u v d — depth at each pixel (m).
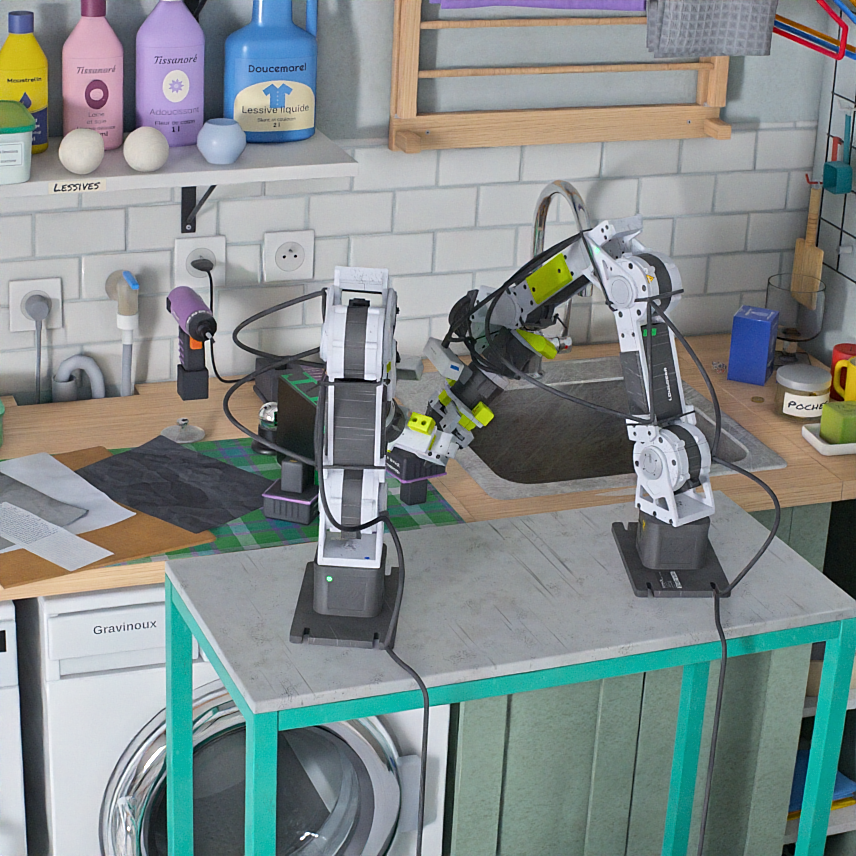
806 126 3.670
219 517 2.937
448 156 3.448
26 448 3.135
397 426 2.805
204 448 3.166
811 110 3.664
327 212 3.409
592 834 3.275
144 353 3.387
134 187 3.017
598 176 3.561
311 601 2.625
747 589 2.734
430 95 3.398
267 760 2.440
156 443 3.167
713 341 3.726
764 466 3.195
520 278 2.728
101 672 2.870
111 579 2.788
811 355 3.780
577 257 2.758
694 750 3.162
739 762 3.339
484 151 3.468
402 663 2.493
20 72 3.041
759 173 3.672
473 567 2.760
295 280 3.434
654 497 2.741
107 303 3.333
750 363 3.522
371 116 3.376
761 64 3.594
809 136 3.680
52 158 3.080
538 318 2.908
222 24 3.230
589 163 3.545
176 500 2.978
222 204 3.340
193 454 3.140
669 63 3.493
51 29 3.137
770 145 3.658
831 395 3.489
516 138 3.458
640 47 3.500
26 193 2.963
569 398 2.686
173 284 3.363
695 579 2.733
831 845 3.723
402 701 2.483
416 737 3.084
